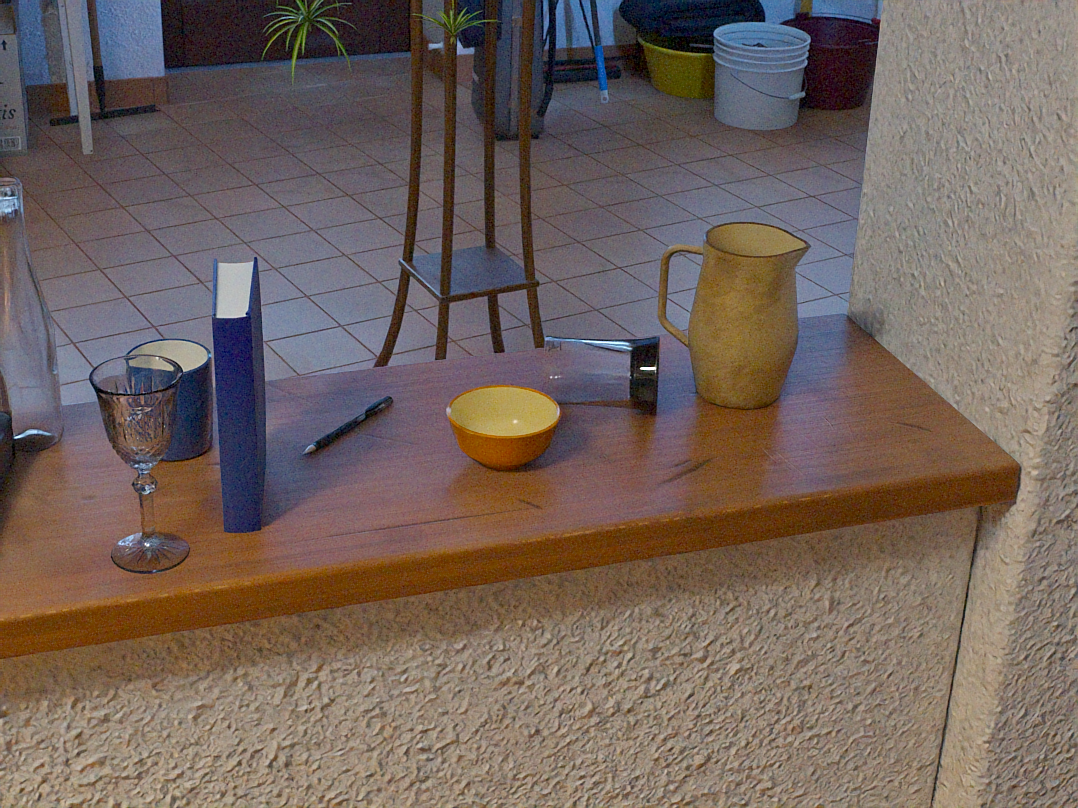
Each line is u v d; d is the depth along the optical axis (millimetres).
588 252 4829
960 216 1829
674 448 1778
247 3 6181
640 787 1867
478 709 1752
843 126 5856
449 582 1613
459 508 1663
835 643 1865
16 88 5287
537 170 5392
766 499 1694
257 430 1591
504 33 5449
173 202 5075
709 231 1832
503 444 1686
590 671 1776
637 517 1657
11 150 5367
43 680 1582
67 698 1598
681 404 1864
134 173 5276
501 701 1757
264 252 4766
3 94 5286
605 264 4758
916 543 1840
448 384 1889
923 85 1866
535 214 5070
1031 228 1711
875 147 1978
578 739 1811
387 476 1712
